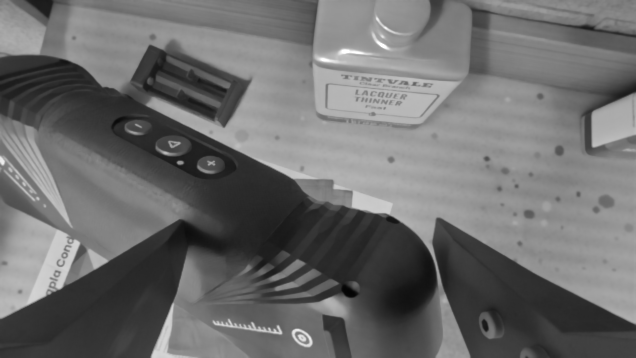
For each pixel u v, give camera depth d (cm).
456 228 11.7
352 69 29.4
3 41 69.2
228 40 45.8
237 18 42.6
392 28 26.0
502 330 9.0
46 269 42.4
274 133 44.6
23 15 56.9
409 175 44.2
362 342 10.7
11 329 7.2
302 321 11.2
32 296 42.1
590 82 43.3
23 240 42.8
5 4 54.0
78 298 8.1
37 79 15.6
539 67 42.0
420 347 11.3
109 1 43.8
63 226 15.6
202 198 12.3
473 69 45.0
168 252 10.9
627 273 43.2
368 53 28.5
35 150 14.6
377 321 10.4
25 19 58.0
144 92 44.1
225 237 11.8
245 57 45.6
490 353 9.6
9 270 42.4
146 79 42.3
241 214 12.0
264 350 13.2
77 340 7.6
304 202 12.9
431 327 11.6
